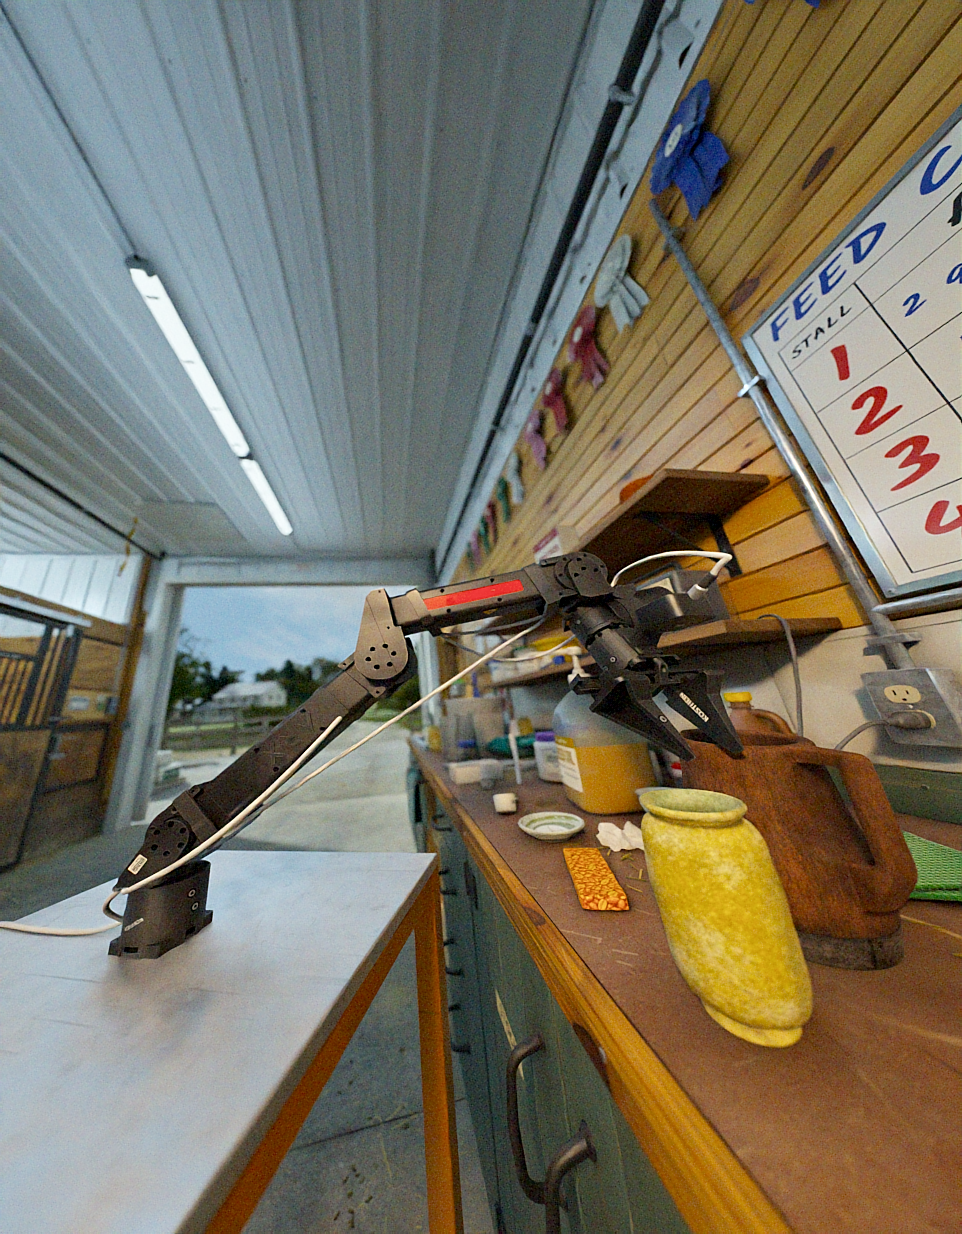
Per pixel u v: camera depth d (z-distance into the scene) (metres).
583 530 1.323
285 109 1.274
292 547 4.509
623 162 1.046
